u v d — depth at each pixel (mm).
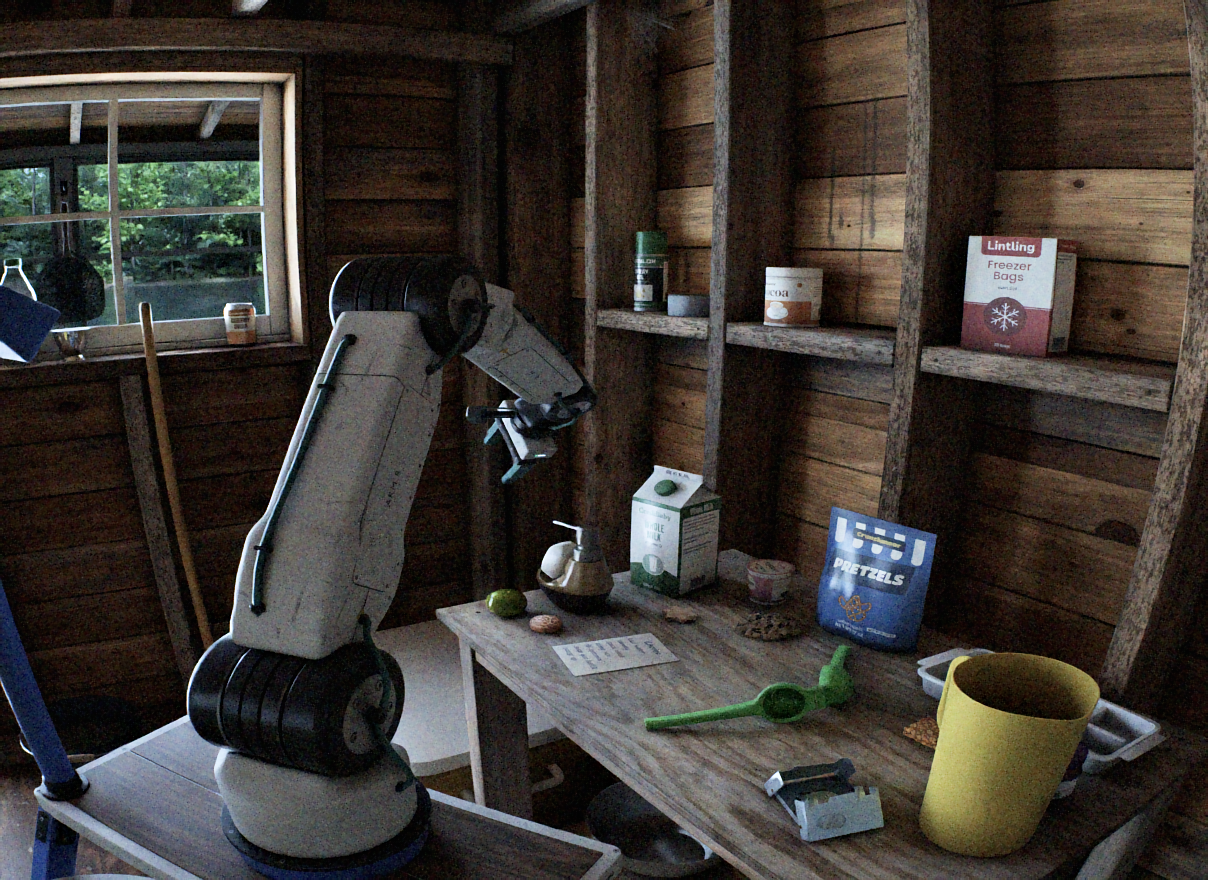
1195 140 780
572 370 1090
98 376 1725
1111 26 935
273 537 646
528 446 1237
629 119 1739
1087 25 963
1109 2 922
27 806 1661
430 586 2471
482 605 1324
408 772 662
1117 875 915
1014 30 1059
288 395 2105
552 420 1185
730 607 1320
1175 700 1054
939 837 724
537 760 1604
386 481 693
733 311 1507
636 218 1822
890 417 1238
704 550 1366
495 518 2338
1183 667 1043
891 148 1306
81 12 1551
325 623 622
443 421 2341
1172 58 882
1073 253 1039
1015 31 1058
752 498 1664
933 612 1388
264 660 626
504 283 2163
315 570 629
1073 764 759
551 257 2141
